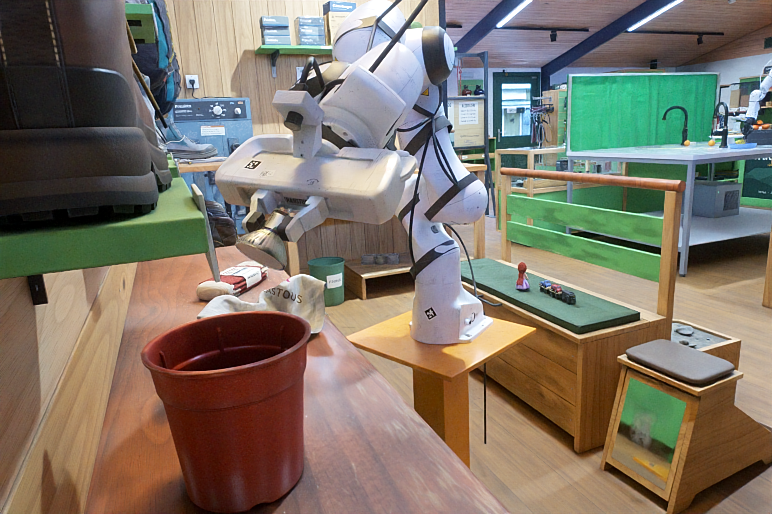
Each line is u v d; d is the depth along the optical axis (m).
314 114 0.496
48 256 0.226
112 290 0.950
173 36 3.407
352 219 0.497
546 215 2.472
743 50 10.262
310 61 0.513
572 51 9.470
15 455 0.356
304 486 0.546
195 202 0.309
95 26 0.235
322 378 0.786
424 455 0.588
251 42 3.594
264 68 3.659
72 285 0.616
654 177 5.453
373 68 0.562
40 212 0.226
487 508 0.502
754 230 4.229
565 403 1.910
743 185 6.750
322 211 0.495
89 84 0.233
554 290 2.096
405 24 0.567
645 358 1.652
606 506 1.615
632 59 10.643
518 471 1.799
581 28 8.633
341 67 0.632
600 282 3.845
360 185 0.479
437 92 1.095
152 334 1.002
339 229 4.100
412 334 1.274
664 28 9.194
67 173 0.227
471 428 2.069
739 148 4.066
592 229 2.211
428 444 0.608
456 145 6.609
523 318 2.079
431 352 1.186
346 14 3.567
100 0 0.241
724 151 3.860
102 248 0.233
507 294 2.177
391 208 0.485
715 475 1.629
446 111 4.259
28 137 0.220
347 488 0.540
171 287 1.318
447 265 1.202
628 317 1.881
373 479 0.552
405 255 4.201
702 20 9.086
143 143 0.271
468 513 0.496
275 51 3.518
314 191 0.492
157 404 0.733
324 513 0.506
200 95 3.535
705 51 10.838
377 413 0.681
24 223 0.238
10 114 0.220
